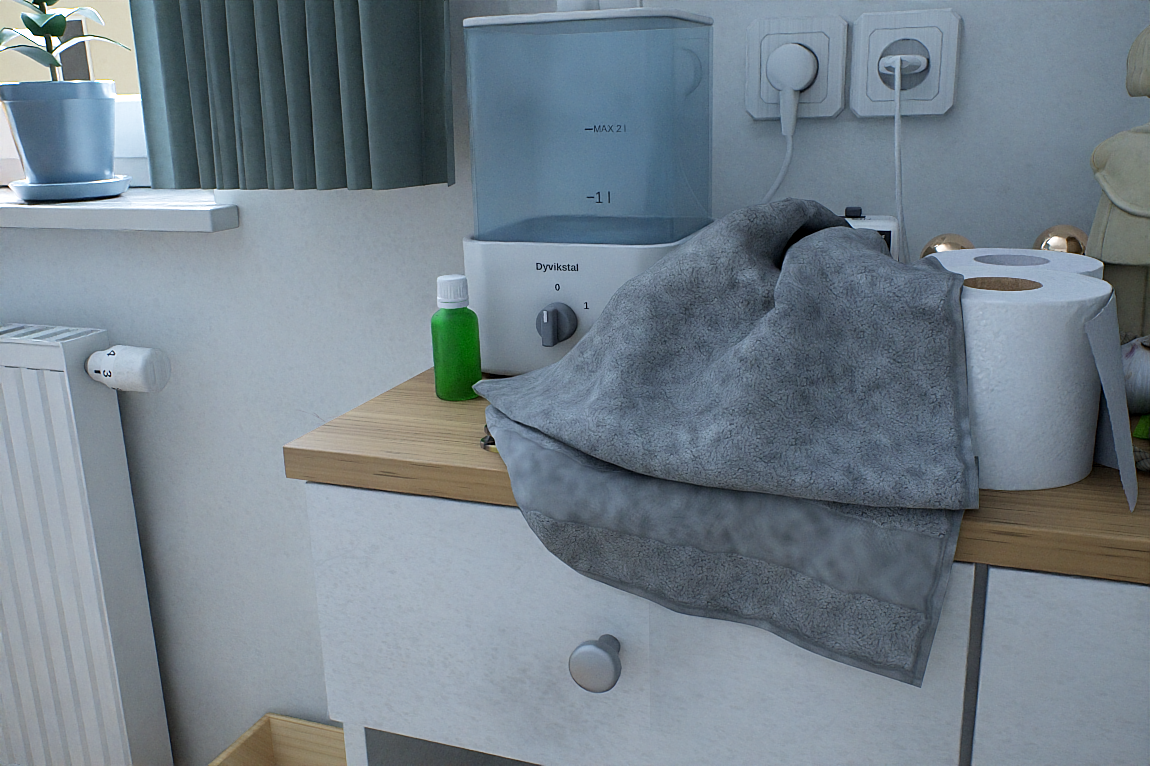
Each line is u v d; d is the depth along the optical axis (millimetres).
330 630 669
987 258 698
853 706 551
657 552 548
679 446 535
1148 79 656
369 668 666
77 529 1171
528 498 560
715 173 901
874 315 543
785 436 524
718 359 570
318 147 871
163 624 1295
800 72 816
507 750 643
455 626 632
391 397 737
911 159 841
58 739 1282
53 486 1167
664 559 548
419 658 649
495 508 599
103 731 1253
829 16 826
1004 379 522
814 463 515
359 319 1072
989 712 525
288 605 1212
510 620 616
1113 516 502
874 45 819
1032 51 790
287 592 1207
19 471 1187
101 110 1176
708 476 522
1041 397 523
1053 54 786
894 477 501
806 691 559
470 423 673
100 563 1175
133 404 1216
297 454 638
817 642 533
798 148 871
